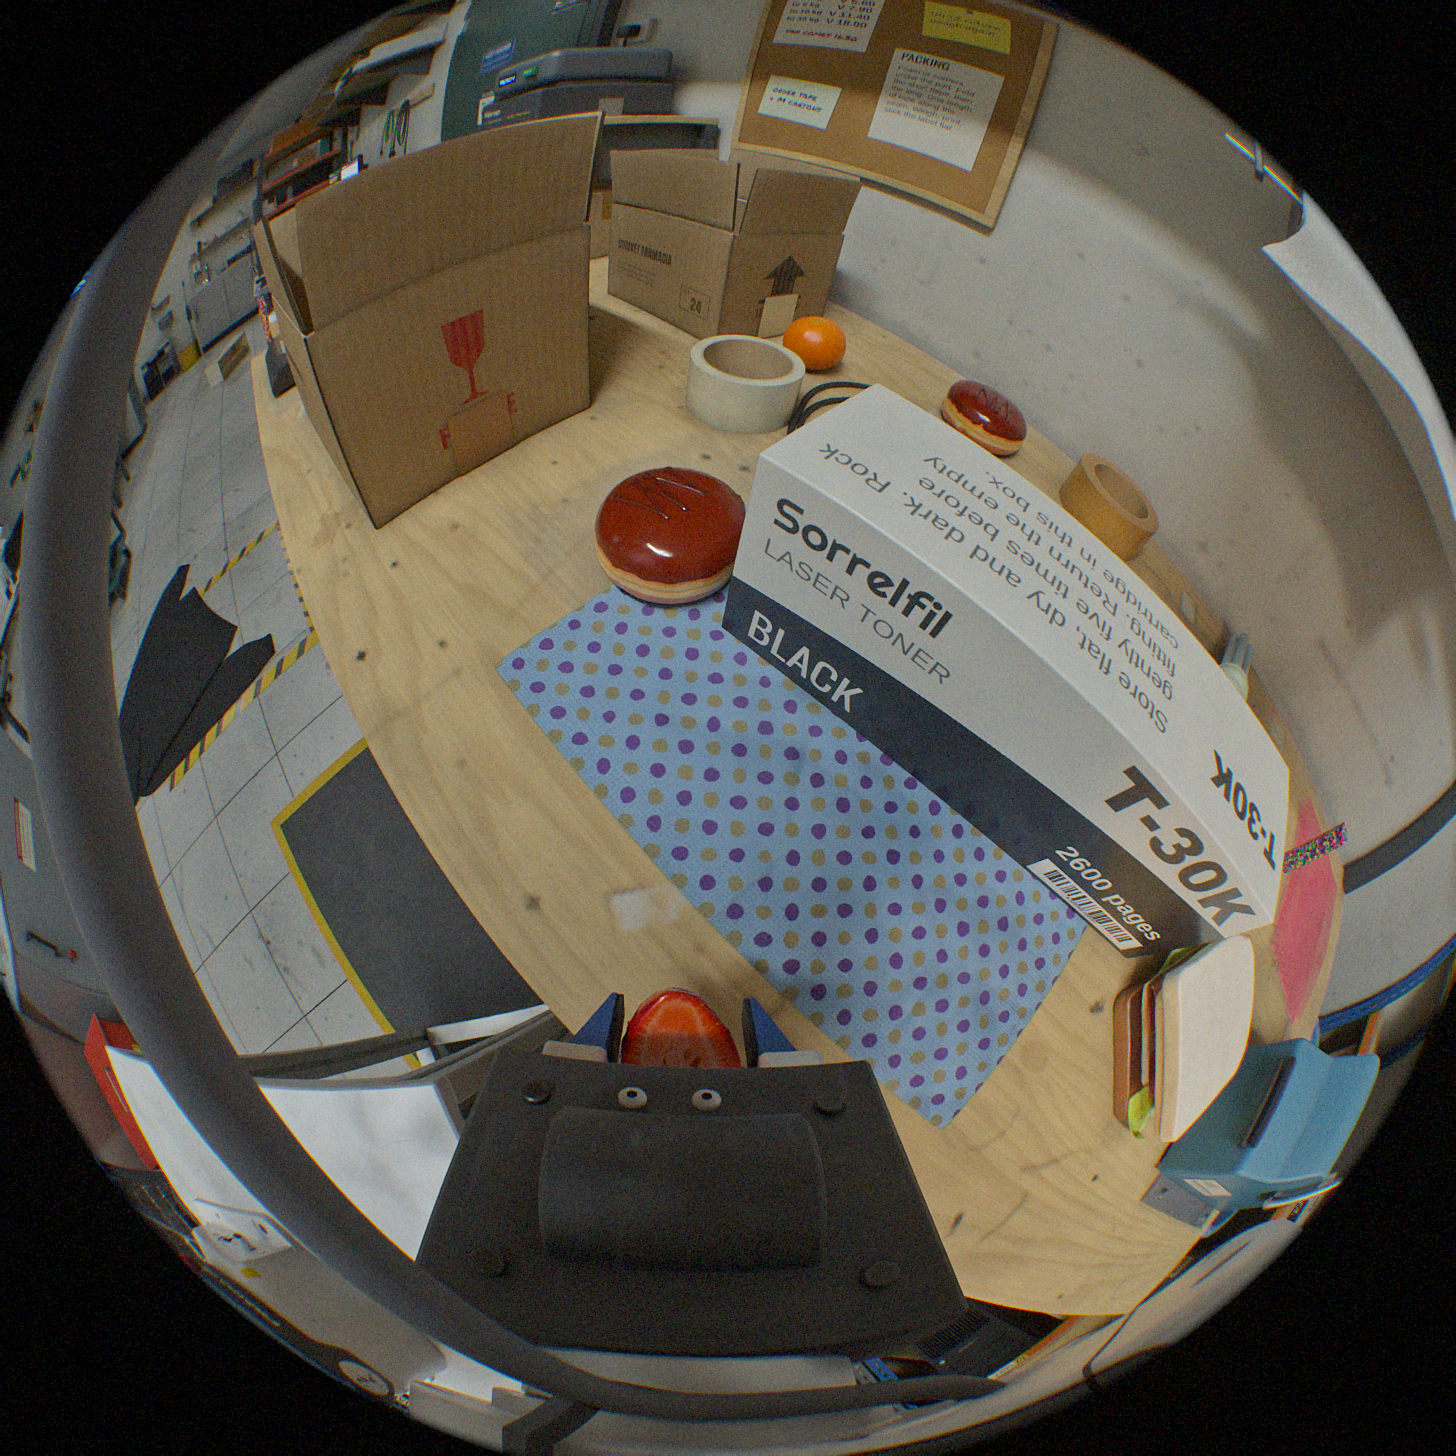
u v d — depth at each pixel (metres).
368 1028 0.830
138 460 1.509
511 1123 0.075
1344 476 0.174
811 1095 0.092
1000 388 0.504
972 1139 0.199
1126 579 0.205
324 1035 0.790
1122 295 0.299
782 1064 0.115
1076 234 0.281
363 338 0.195
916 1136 0.200
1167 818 0.169
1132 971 0.247
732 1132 0.067
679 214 0.350
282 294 0.140
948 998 0.235
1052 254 0.324
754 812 0.266
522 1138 0.072
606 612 0.304
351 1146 0.135
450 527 0.320
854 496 0.193
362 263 0.151
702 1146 0.063
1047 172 0.234
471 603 0.297
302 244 0.107
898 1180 0.065
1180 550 0.438
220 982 0.747
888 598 0.209
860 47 0.176
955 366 0.528
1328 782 0.337
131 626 1.074
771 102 0.332
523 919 0.229
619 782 0.264
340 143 0.813
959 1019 0.230
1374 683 0.226
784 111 0.339
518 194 0.180
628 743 0.273
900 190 0.378
